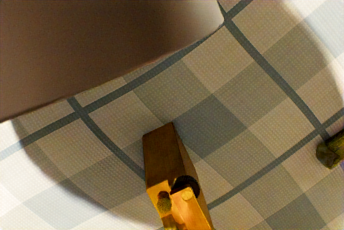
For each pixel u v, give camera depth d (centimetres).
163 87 16.2
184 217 12.2
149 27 7.0
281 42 16.0
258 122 17.0
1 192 17.0
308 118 17.1
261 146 17.4
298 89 16.7
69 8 6.3
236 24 15.7
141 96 16.3
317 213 18.6
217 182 17.7
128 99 16.3
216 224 18.4
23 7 6.0
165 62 15.9
